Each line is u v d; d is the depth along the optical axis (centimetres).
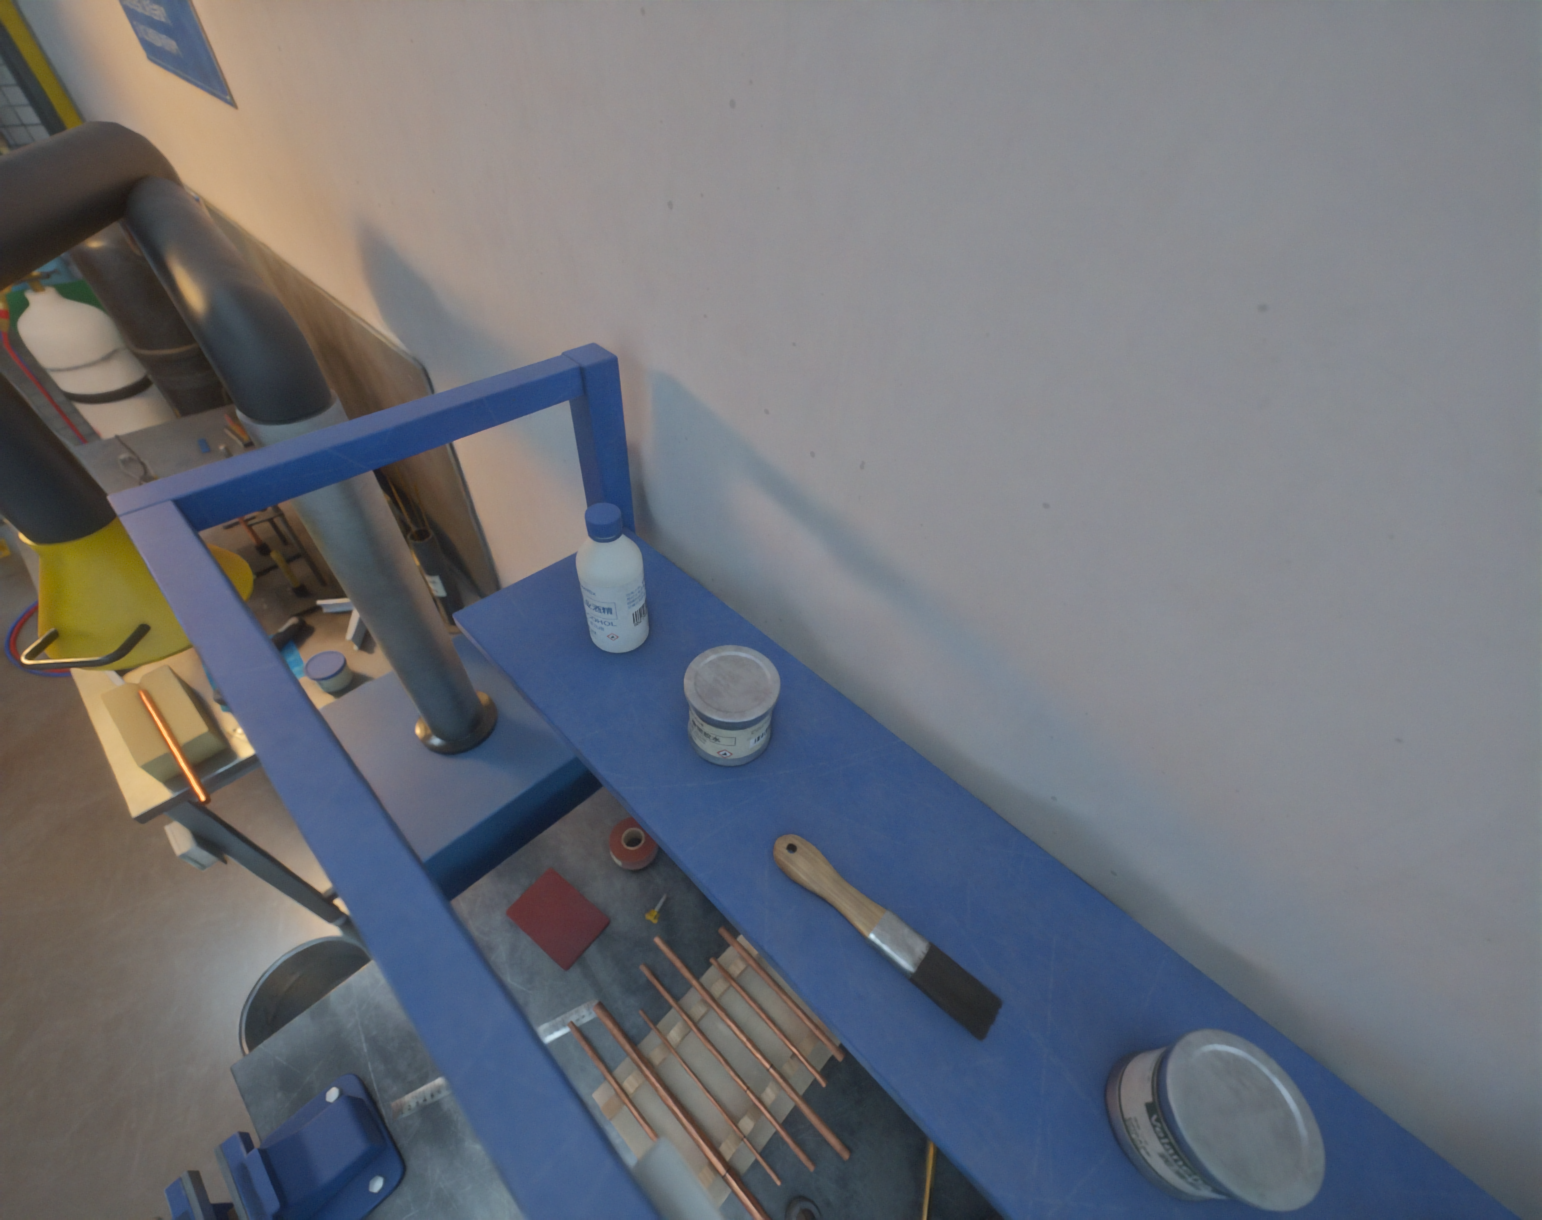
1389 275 24.5
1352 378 26.8
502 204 64.8
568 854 112.5
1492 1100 39.0
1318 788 36.7
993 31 29.3
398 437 49.8
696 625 64.2
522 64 52.2
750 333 49.7
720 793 51.9
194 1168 141.2
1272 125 24.7
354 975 97.6
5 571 254.7
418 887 26.3
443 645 104.6
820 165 38.5
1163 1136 34.7
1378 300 25.1
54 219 71.6
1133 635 39.9
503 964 100.1
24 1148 141.4
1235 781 40.2
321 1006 94.6
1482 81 20.9
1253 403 29.6
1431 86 21.6
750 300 48.0
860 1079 93.3
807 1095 91.6
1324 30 22.6
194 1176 72.9
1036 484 39.3
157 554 38.0
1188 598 36.3
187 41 104.0
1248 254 27.1
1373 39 22.0
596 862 111.9
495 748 121.2
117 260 174.6
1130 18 25.9
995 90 30.4
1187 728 40.6
